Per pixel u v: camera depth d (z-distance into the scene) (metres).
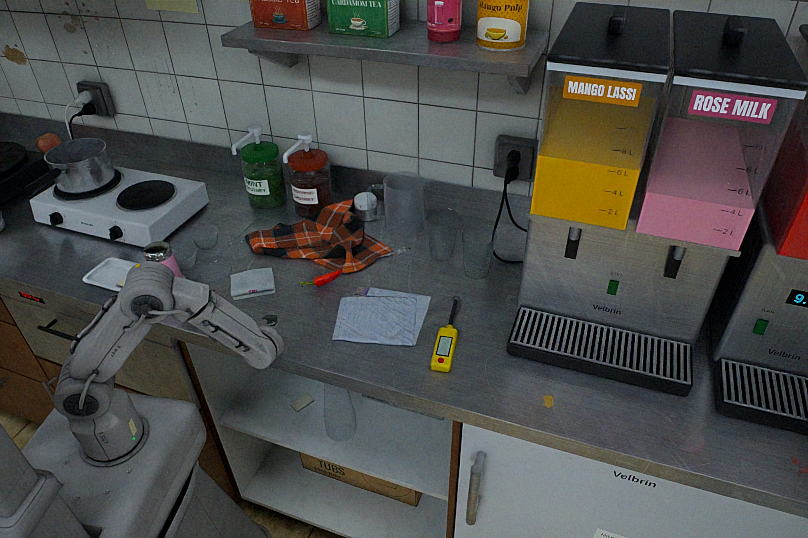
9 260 1.447
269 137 1.656
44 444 1.031
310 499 1.757
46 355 1.640
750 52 0.838
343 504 1.742
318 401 1.603
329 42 1.180
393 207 1.610
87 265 1.423
